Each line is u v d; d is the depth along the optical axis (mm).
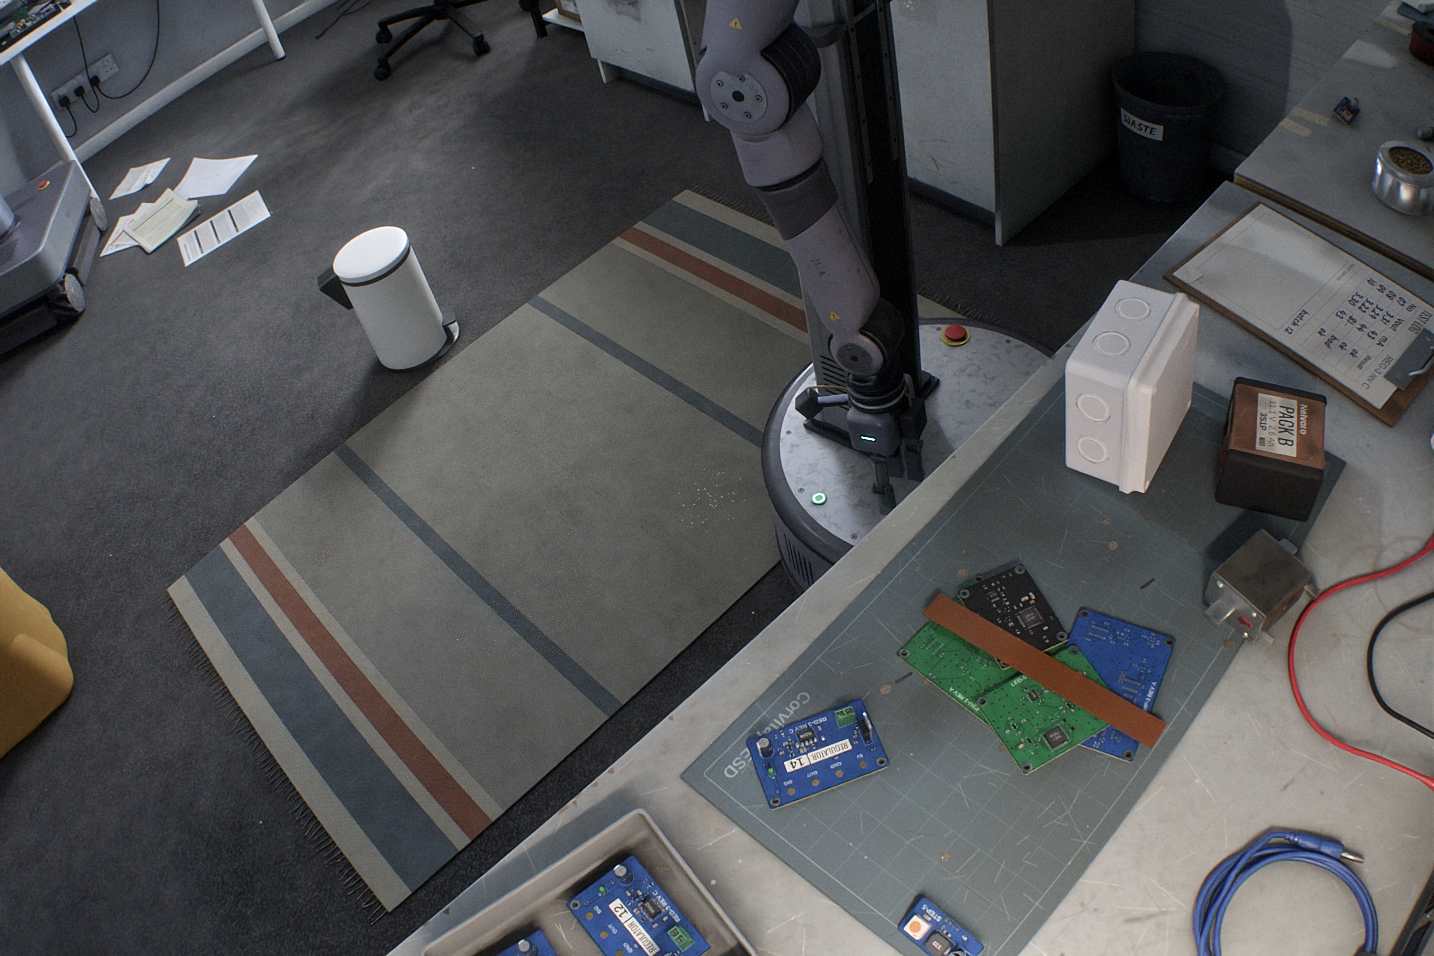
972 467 698
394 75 3349
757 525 1819
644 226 2446
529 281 2395
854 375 1118
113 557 2072
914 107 2085
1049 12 1894
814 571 1518
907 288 1425
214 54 3817
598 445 2009
